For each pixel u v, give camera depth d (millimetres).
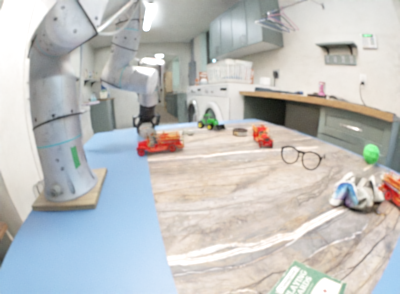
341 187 270
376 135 485
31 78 202
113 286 145
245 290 148
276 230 242
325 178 382
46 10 522
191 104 2525
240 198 338
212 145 672
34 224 205
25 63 501
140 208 311
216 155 570
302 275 137
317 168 443
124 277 163
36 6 386
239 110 1611
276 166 475
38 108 222
